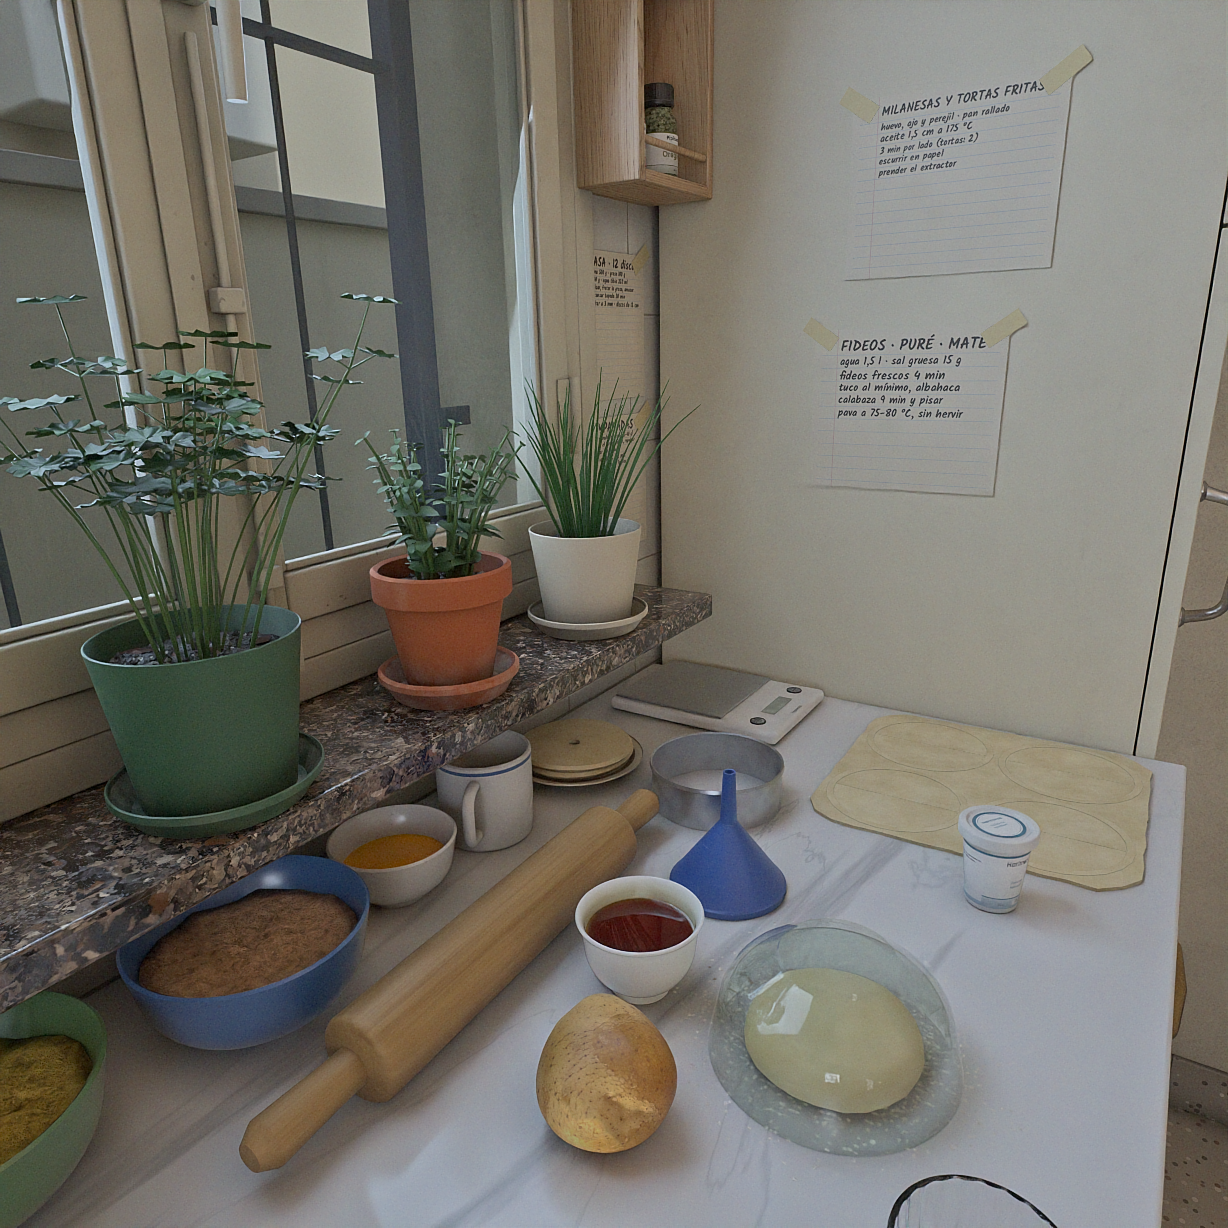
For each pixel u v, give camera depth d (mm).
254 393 620
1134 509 852
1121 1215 429
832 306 958
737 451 1063
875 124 887
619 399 1044
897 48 861
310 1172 463
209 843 504
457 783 735
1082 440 861
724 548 1107
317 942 573
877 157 894
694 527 1123
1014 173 833
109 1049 549
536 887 614
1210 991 1491
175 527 585
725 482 1083
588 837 673
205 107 553
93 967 600
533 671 763
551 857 644
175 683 475
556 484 828
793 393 1007
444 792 748
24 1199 406
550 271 875
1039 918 651
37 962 422
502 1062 531
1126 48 766
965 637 972
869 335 943
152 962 555
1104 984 583
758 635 1112
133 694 478
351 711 687
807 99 918
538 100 825
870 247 920
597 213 957
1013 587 931
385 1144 478
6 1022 500
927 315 908
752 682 1068
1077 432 862
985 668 969
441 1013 518
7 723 523
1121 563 870
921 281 903
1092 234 814
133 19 516
